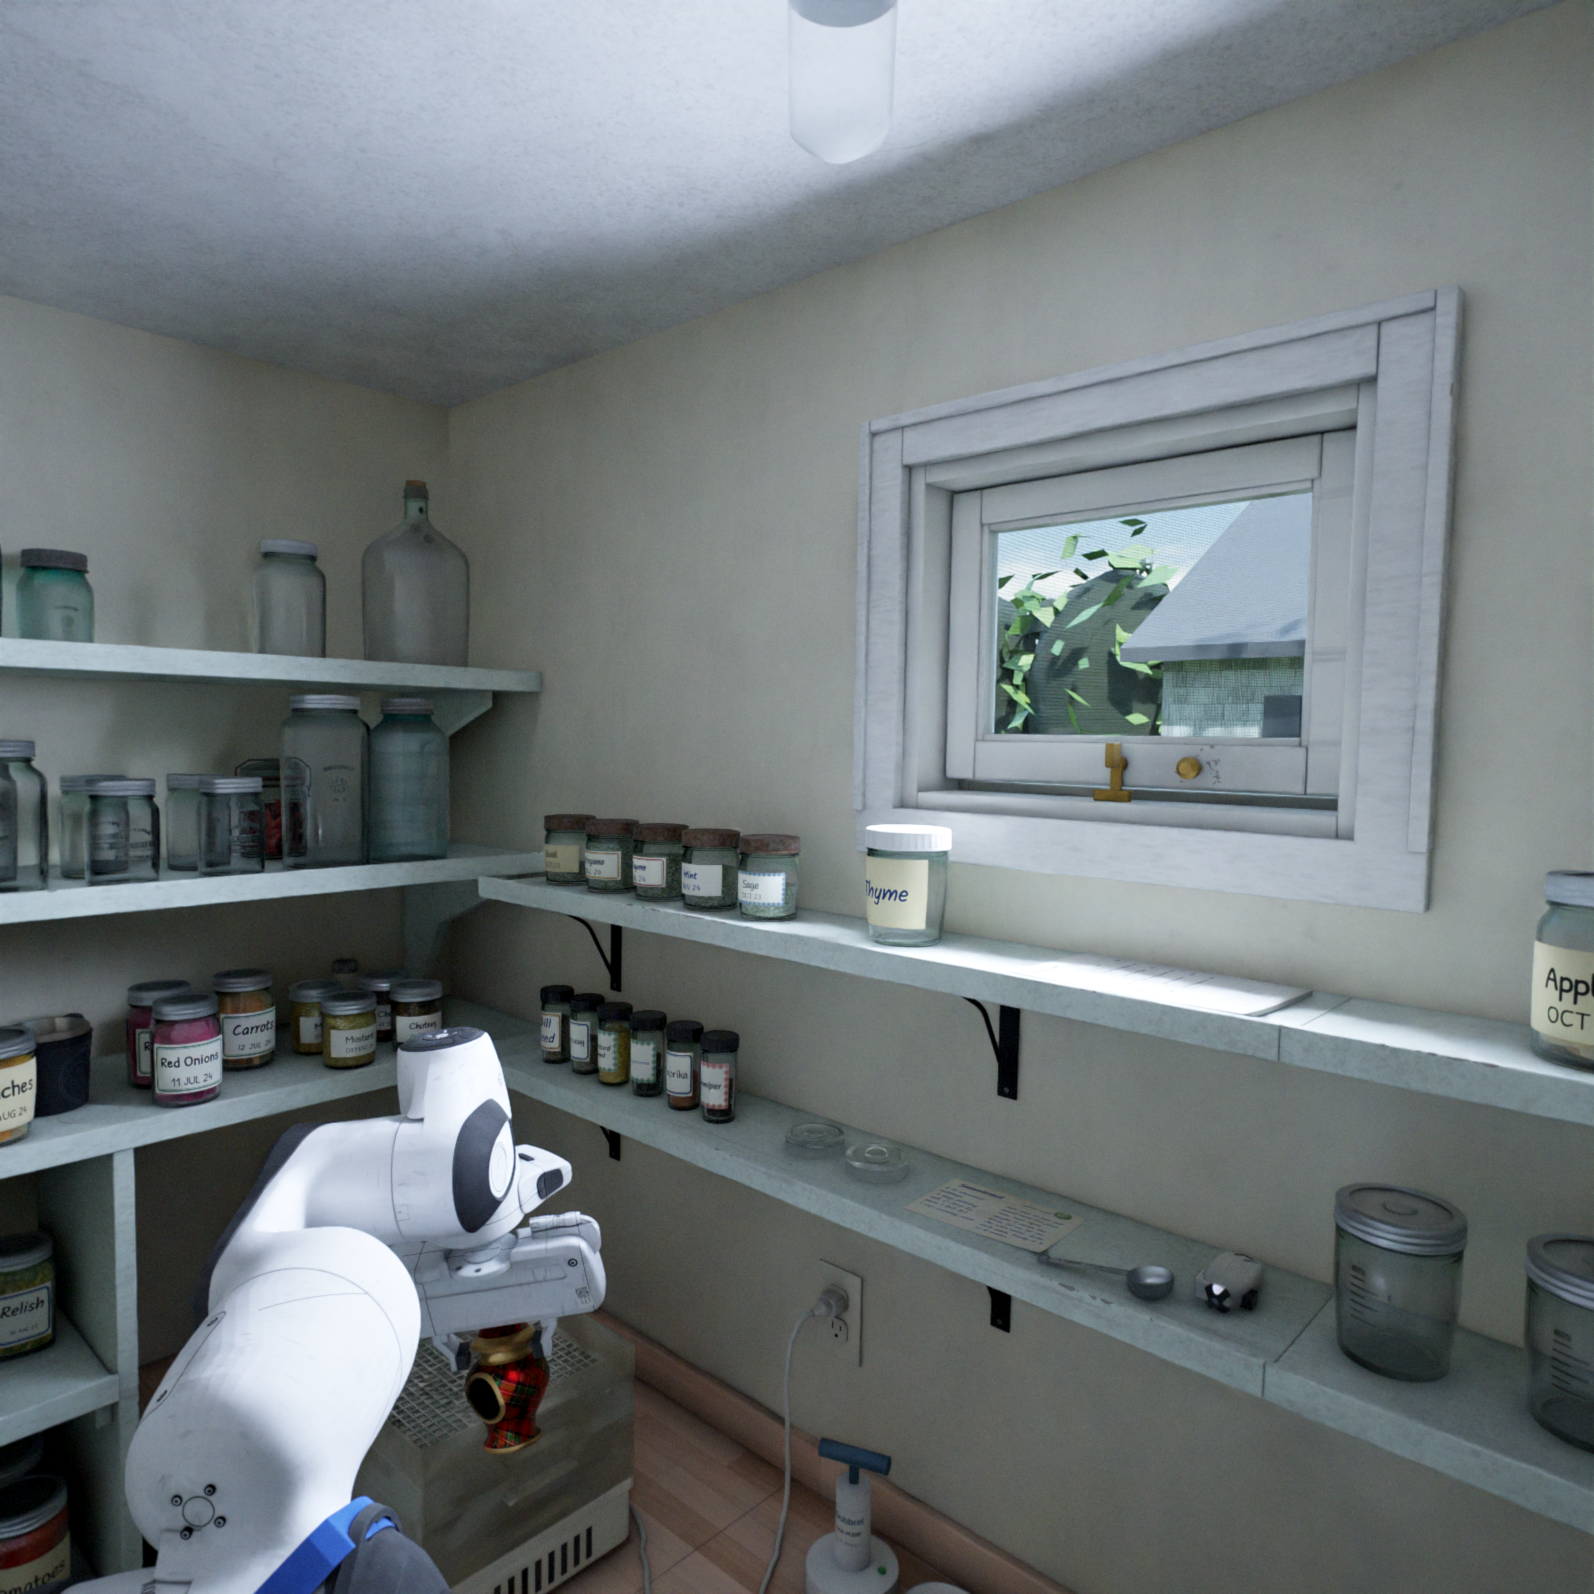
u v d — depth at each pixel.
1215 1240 1.036
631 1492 1.375
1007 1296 1.191
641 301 1.422
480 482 1.851
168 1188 1.646
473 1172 0.816
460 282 1.372
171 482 1.595
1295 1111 0.982
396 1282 0.618
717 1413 1.500
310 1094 1.432
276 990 1.748
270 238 1.257
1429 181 0.885
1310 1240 0.977
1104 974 0.991
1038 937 1.154
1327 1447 0.974
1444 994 0.898
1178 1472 1.069
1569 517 0.830
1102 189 1.076
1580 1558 0.849
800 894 1.384
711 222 1.200
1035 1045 1.161
